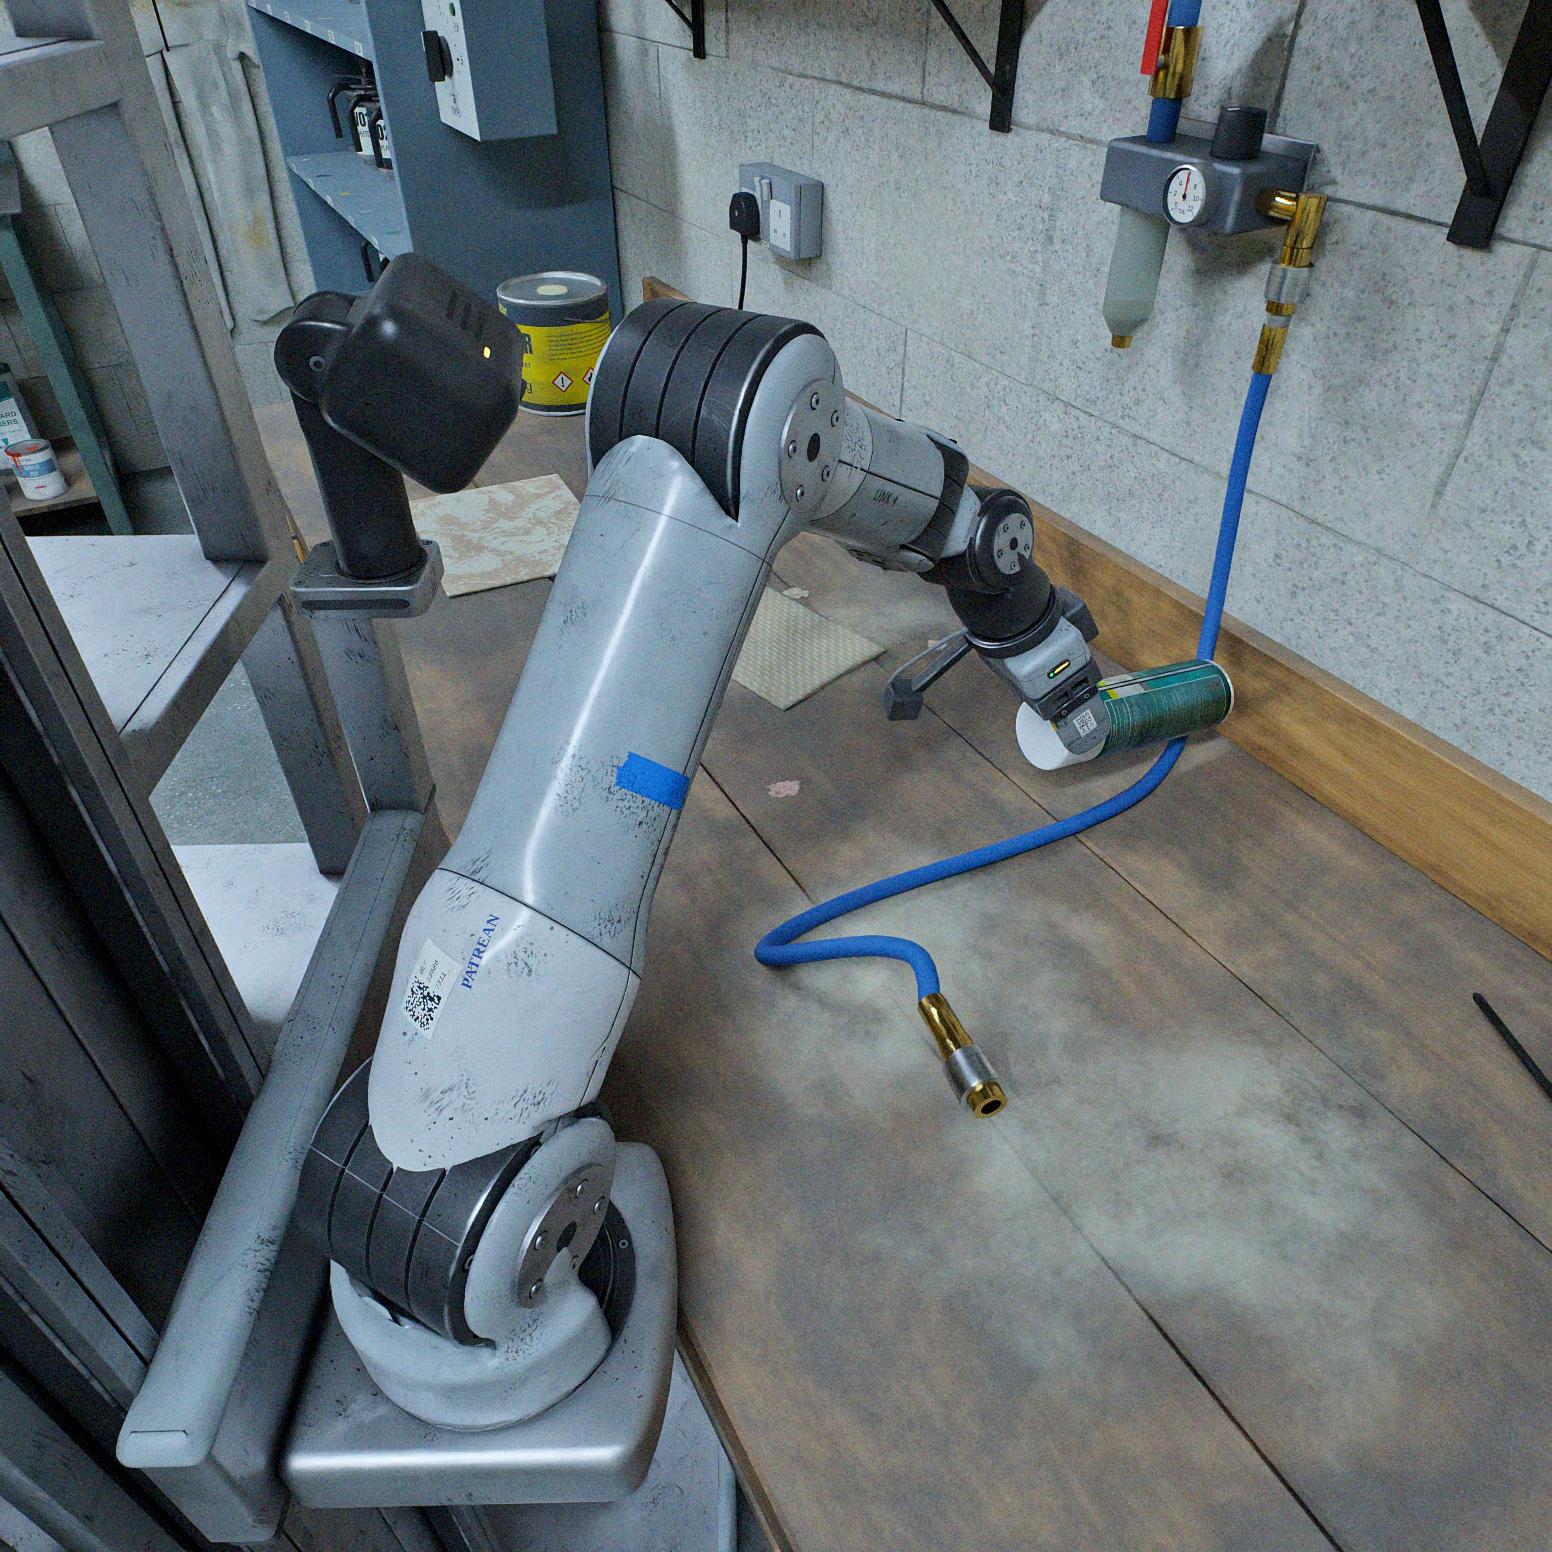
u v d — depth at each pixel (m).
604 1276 0.560
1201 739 1.005
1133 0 0.896
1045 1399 0.569
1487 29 0.684
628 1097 0.711
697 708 0.458
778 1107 0.705
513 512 1.363
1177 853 0.888
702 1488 1.189
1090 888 0.857
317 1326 0.546
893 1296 0.611
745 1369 0.581
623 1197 0.594
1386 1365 0.581
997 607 0.757
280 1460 0.499
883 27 1.173
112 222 0.542
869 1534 0.523
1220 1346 0.589
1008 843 0.877
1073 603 0.796
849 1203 0.654
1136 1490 0.537
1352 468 0.855
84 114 0.513
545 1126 0.455
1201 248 0.913
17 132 0.437
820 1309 0.605
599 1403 0.514
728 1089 0.716
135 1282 0.498
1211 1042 0.743
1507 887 0.807
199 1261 0.485
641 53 1.666
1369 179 0.775
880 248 1.296
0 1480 0.422
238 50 3.090
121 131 0.518
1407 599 0.848
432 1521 0.924
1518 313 0.719
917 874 0.850
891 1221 0.645
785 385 0.434
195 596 0.624
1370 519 0.855
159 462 3.616
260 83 3.198
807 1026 0.755
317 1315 0.549
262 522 0.649
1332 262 0.818
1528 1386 0.573
